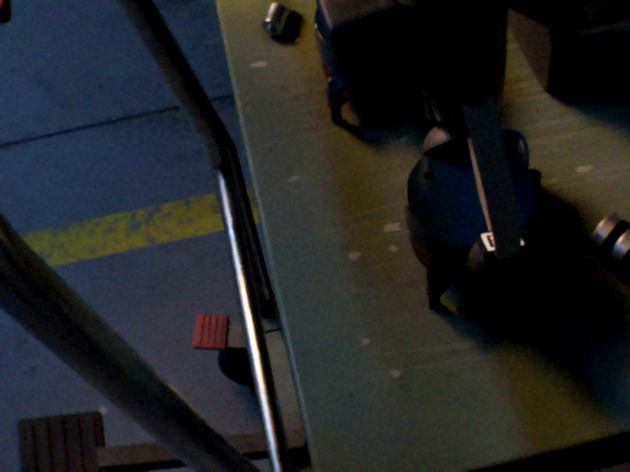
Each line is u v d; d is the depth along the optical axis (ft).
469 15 1.146
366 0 1.158
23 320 1.327
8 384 4.533
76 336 1.399
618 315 1.833
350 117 2.127
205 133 2.968
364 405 1.772
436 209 1.758
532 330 1.829
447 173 1.798
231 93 5.396
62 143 5.289
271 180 2.051
